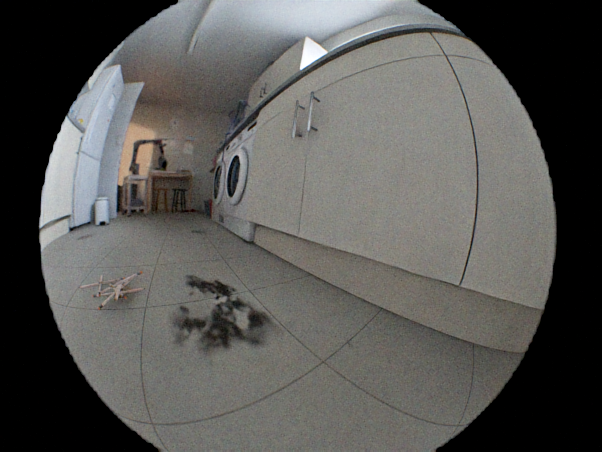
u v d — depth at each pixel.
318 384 0.181
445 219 0.235
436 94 0.193
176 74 1.298
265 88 1.302
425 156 0.253
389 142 0.312
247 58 1.342
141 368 0.116
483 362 0.108
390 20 0.409
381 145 0.328
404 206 0.303
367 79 0.316
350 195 0.410
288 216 0.621
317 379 0.191
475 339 0.177
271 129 0.715
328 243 0.474
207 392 0.134
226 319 0.310
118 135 0.990
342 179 0.426
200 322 0.278
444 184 0.231
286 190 0.626
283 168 0.639
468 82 0.112
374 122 0.332
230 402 0.130
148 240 0.738
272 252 0.845
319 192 0.494
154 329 0.210
